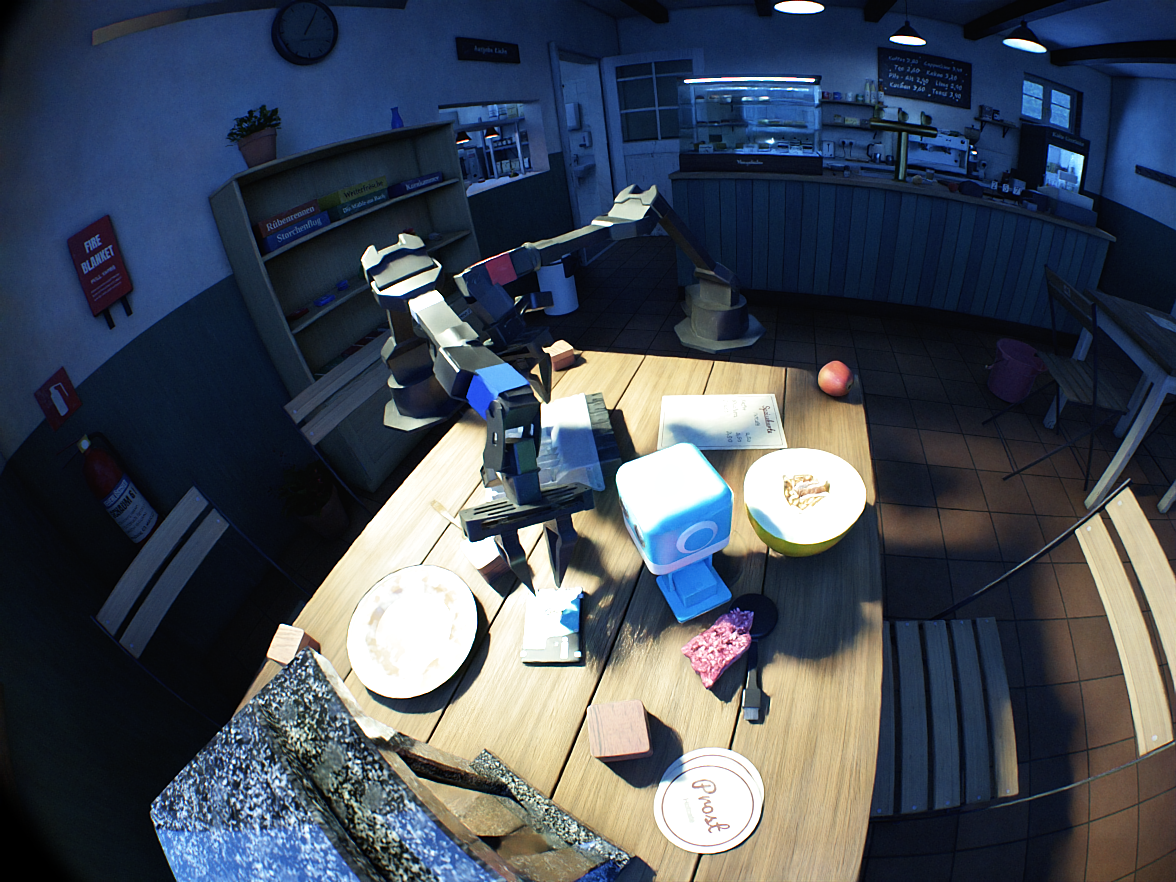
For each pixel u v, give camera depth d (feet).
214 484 3.570
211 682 2.669
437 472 2.261
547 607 1.552
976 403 6.031
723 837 0.835
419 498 2.101
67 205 1.118
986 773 1.289
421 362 2.666
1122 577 1.110
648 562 1.382
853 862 0.690
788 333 8.326
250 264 3.345
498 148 15.082
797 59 11.431
